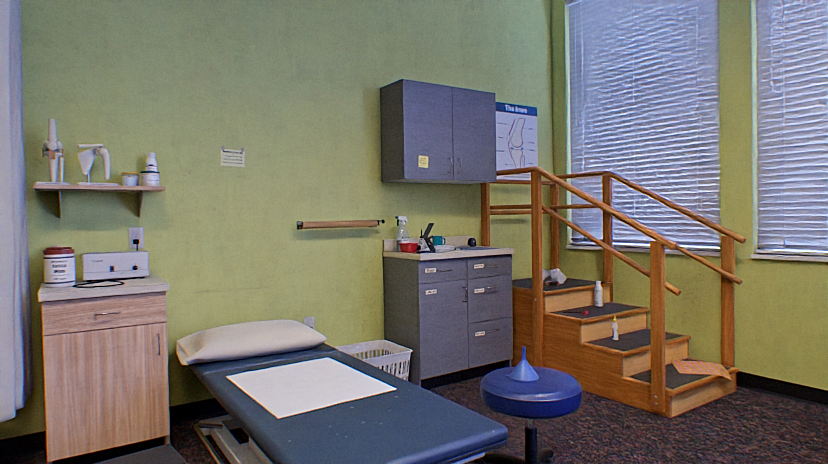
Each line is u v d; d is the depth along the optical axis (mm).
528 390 1978
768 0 3294
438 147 3653
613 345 3379
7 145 2186
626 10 4118
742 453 2507
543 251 4676
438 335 3482
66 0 2698
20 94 2442
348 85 3597
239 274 3201
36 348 2642
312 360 2588
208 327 3103
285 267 3362
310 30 3440
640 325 3842
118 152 2836
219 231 3133
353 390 2131
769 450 2532
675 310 3824
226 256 3157
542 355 3724
